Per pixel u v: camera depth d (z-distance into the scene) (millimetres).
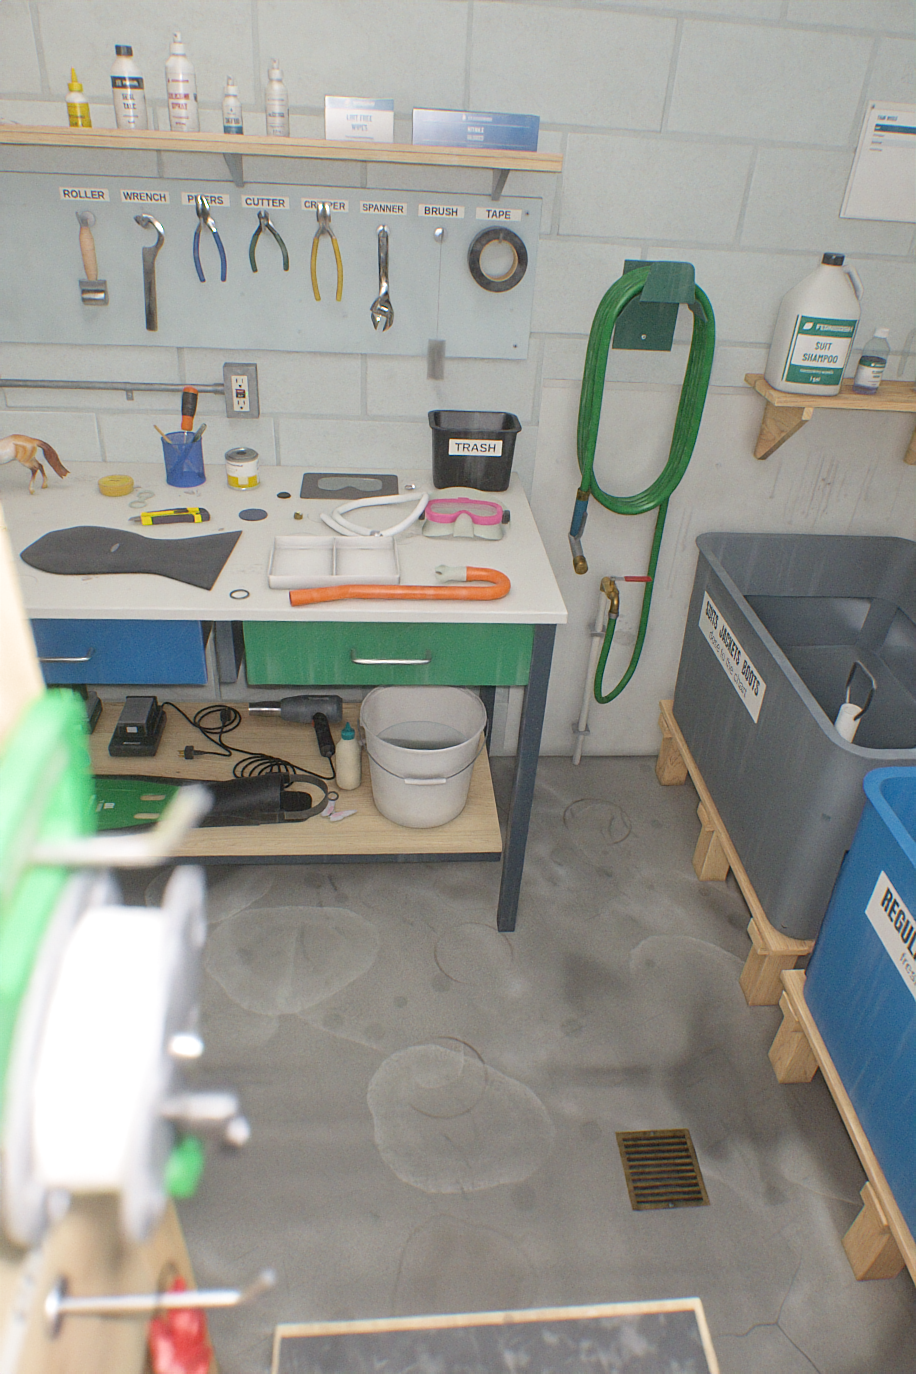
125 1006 270
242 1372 1376
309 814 2070
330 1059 1836
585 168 1827
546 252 1913
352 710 2473
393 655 1677
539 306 1974
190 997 342
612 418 2130
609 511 2267
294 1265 1509
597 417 1997
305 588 1626
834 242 1944
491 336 1987
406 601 1613
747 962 2009
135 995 273
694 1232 1591
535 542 1852
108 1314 500
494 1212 1602
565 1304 1483
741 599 1998
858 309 1865
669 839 2440
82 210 1783
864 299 2018
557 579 2366
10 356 1944
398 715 2190
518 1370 736
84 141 1563
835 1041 1607
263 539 1790
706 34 1710
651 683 2584
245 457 1953
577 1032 1923
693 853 2400
